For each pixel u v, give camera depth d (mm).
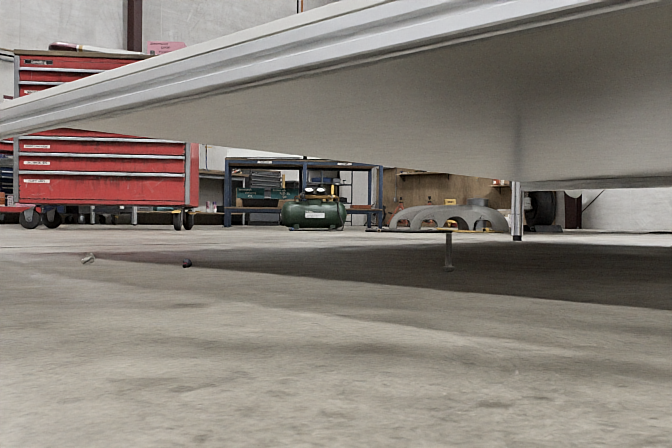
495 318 391
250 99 836
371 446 164
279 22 541
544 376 242
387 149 1380
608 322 380
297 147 1362
